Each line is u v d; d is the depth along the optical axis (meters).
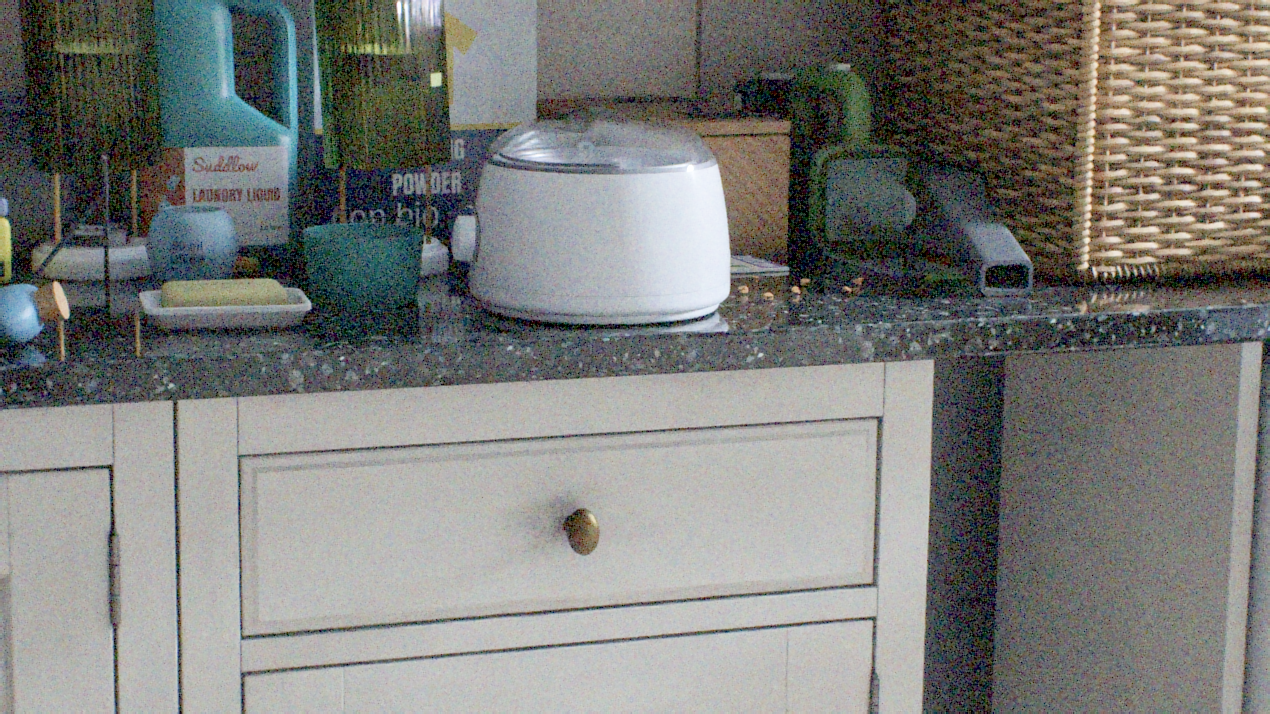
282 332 1.854
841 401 1.966
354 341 1.823
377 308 1.958
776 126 2.238
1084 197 2.098
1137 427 2.228
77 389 1.740
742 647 1.975
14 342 1.774
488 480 1.884
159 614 1.821
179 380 1.761
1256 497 2.113
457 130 2.289
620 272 1.878
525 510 1.897
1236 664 2.124
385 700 1.887
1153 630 2.220
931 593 2.692
